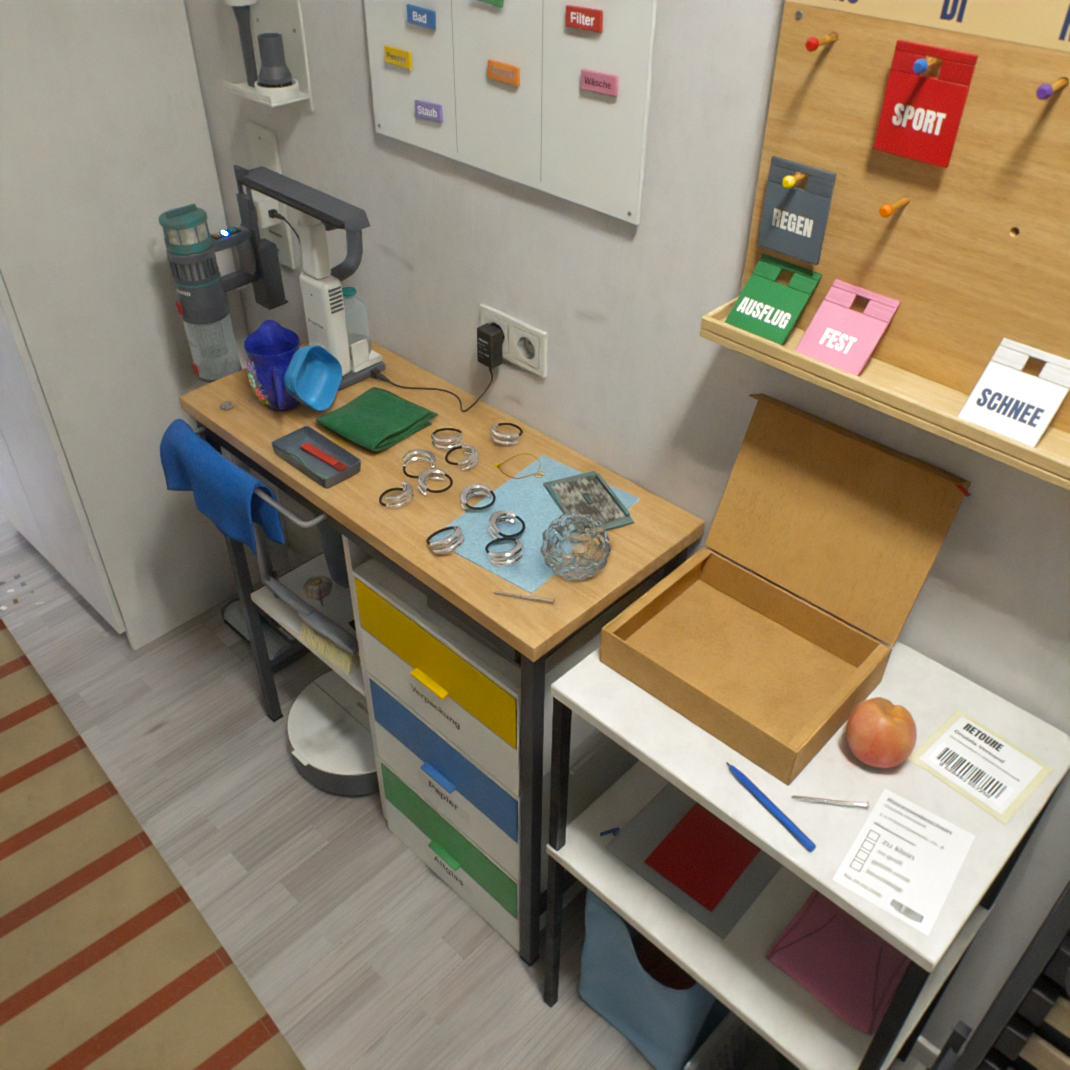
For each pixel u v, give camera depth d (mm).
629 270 1399
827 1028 1295
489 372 1737
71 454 2131
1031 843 1353
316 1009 1804
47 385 2023
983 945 1510
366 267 1859
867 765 1182
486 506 1511
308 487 1573
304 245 1663
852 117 1048
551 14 1275
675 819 1541
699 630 1353
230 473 1654
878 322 1108
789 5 1042
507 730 1500
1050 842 1329
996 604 1221
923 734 1219
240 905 1963
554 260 1496
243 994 1822
